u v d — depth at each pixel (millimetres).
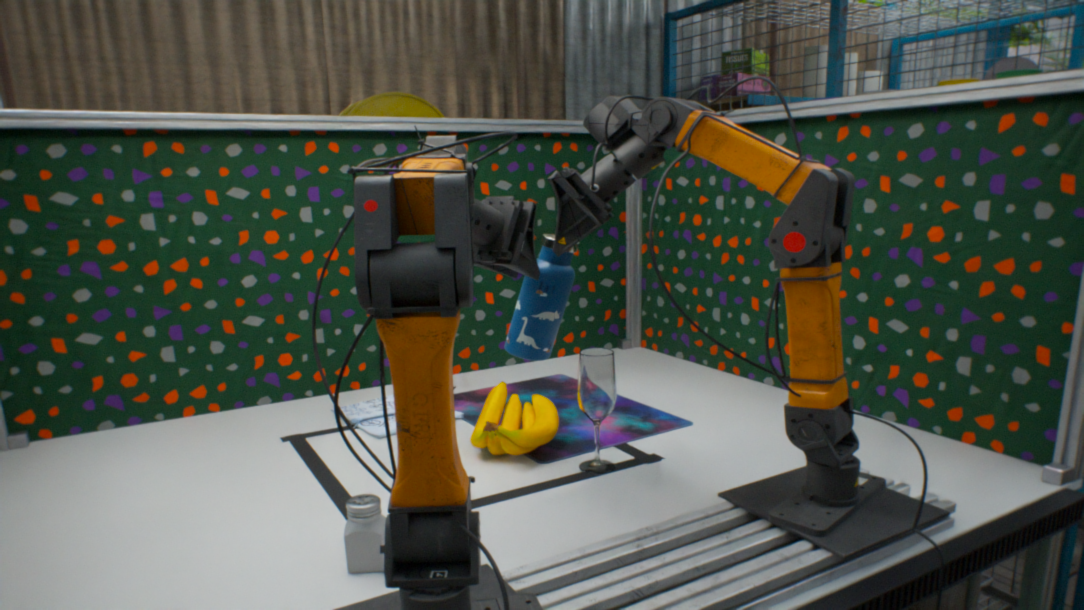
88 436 1343
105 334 1346
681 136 919
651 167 989
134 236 1339
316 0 2067
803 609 770
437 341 596
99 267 1320
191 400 1444
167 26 1906
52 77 1813
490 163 1668
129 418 1393
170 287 1386
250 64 2031
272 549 916
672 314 1828
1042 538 974
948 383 1230
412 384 603
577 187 1005
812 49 2627
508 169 1694
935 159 1194
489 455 1217
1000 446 1168
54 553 914
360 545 847
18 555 910
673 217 1772
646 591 760
